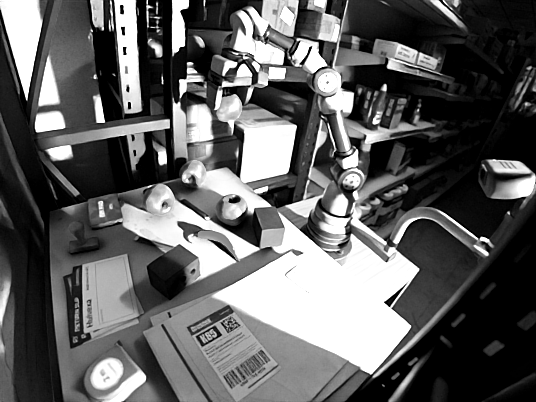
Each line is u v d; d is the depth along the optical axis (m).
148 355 0.324
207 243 0.532
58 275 0.397
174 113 0.620
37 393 0.346
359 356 0.356
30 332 0.410
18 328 0.371
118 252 0.469
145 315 0.374
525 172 0.314
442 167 3.163
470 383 0.184
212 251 0.515
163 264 0.404
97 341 0.323
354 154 0.618
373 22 1.270
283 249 0.550
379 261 0.817
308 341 0.364
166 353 0.317
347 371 0.335
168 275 0.388
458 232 0.458
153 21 2.428
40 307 0.503
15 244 0.477
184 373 0.299
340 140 0.602
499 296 0.192
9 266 0.417
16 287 0.419
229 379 0.302
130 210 0.578
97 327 0.337
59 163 1.060
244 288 0.433
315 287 0.453
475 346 0.216
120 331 0.343
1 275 0.376
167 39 0.575
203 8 0.487
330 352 0.352
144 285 0.420
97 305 0.365
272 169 1.259
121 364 0.278
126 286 0.406
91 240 0.460
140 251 0.482
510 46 2.254
